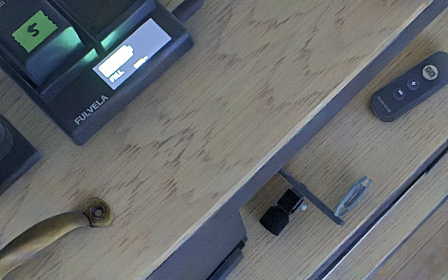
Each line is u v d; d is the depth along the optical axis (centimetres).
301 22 63.7
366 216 105.5
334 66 63.1
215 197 61.1
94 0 61.3
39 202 61.1
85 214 60.5
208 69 63.0
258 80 62.8
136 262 60.2
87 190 61.2
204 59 63.2
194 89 62.7
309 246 104.8
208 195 61.2
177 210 60.9
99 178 61.4
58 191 61.2
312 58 63.2
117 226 60.7
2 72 63.0
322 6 64.0
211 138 62.0
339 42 63.4
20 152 60.5
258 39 63.5
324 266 107.2
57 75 59.2
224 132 62.1
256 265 104.3
